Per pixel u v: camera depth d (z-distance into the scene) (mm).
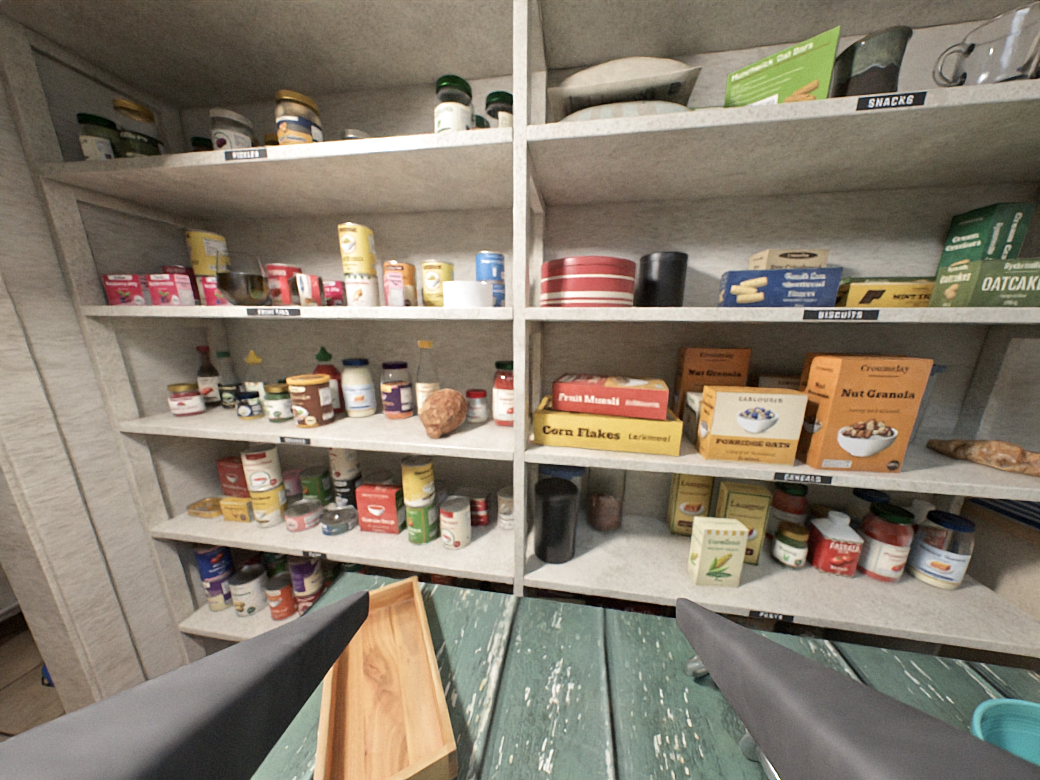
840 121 460
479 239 844
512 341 892
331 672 472
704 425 622
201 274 826
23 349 662
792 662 75
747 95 566
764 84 549
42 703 1124
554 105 578
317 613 93
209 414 874
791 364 796
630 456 622
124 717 55
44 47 669
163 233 883
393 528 844
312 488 940
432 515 809
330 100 824
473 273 866
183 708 57
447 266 744
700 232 762
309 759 418
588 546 810
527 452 638
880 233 709
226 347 1030
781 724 65
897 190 688
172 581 920
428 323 919
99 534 790
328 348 987
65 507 726
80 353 747
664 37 647
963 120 457
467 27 630
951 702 490
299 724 454
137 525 858
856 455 561
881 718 59
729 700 81
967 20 611
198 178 665
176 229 910
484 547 802
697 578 688
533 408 879
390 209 831
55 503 712
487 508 881
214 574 956
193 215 900
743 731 451
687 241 770
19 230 661
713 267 774
